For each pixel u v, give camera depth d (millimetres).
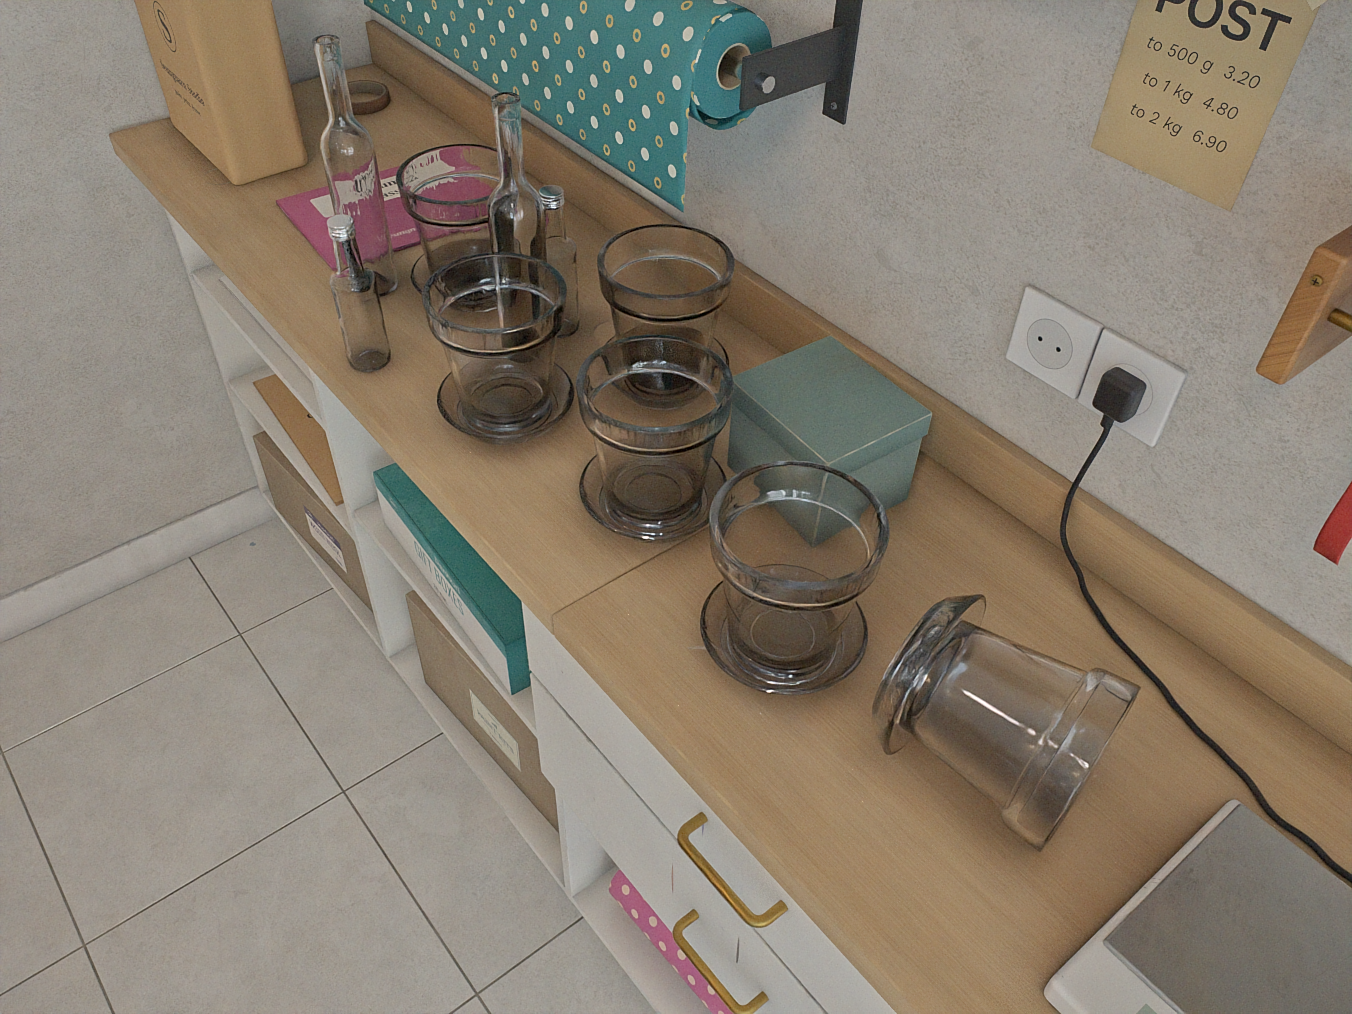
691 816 1052
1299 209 805
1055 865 870
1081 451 1067
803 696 981
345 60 1912
